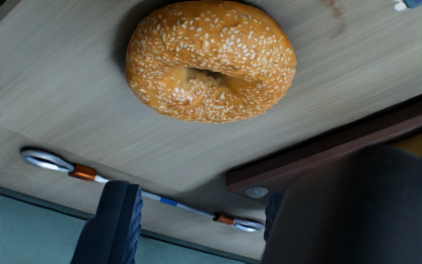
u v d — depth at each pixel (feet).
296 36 0.915
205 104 0.956
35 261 1.568
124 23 0.888
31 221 1.604
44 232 1.623
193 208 1.635
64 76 1.028
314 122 1.183
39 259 1.580
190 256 2.017
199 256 2.050
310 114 1.152
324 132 1.224
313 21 0.879
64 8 0.852
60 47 0.946
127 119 1.177
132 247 0.494
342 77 1.024
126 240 0.452
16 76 1.027
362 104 1.112
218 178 1.463
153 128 1.213
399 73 1.008
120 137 1.254
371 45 0.933
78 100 1.107
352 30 0.897
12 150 1.323
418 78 1.022
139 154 1.334
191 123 1.191
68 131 1.229
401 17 0.863
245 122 1.185
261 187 1.375
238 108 0.947
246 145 1.285
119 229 0.464
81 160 1.370
